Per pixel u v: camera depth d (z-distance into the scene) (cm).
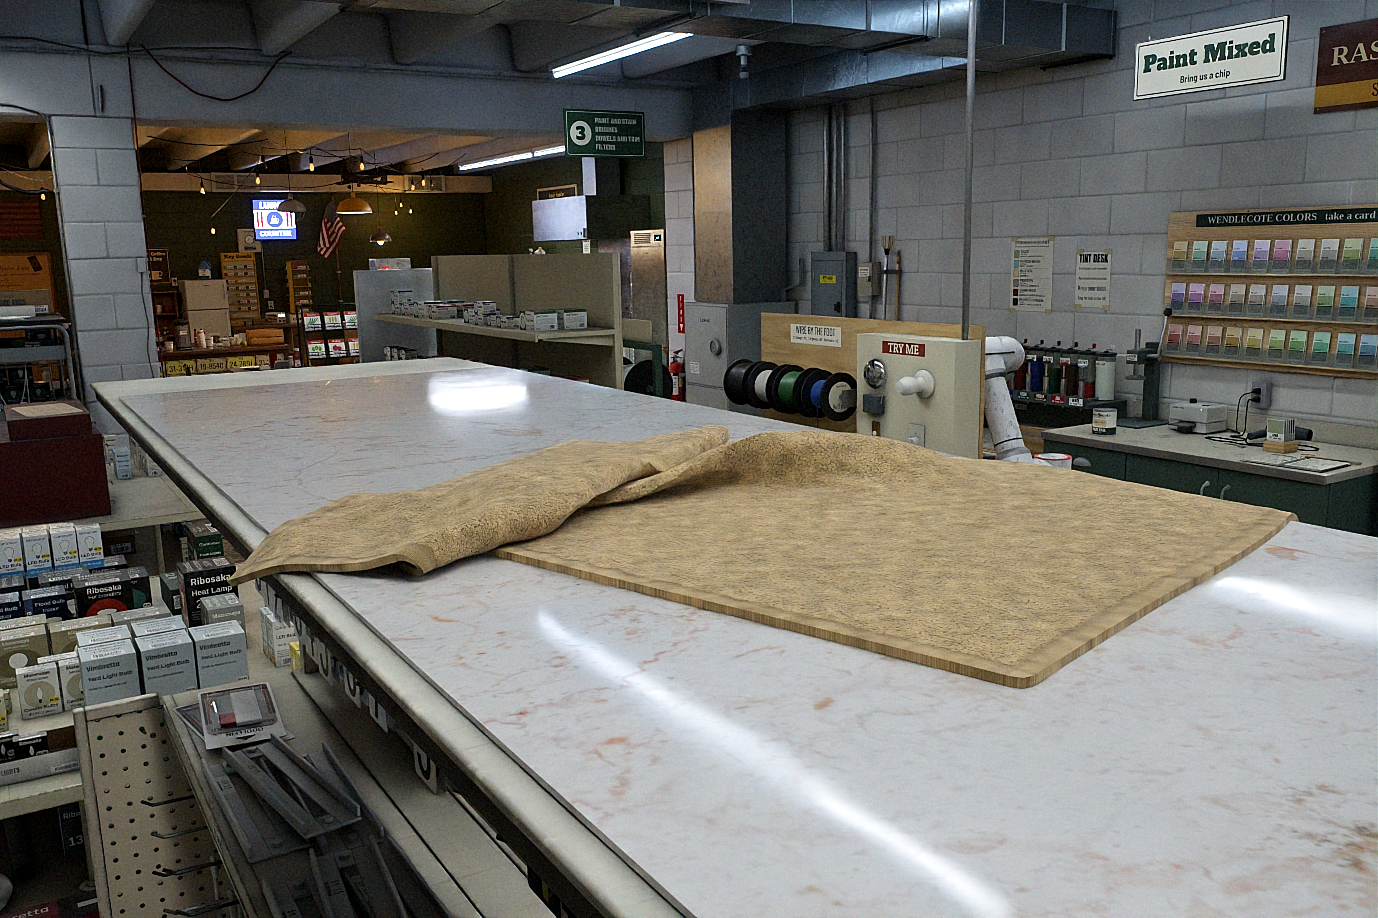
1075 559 52.8
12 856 253.5
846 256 759.6
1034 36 546.6
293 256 1675.6
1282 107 508.5
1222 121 533.2
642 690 39.5
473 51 754.4
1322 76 491.5
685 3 446.9
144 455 523.4
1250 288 528.5
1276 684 38.7
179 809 158.9
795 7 473.7
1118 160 583.4
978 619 44.8
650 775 33.2
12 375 660.7
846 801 31.3
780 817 30.6
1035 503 64.1
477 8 431.5
